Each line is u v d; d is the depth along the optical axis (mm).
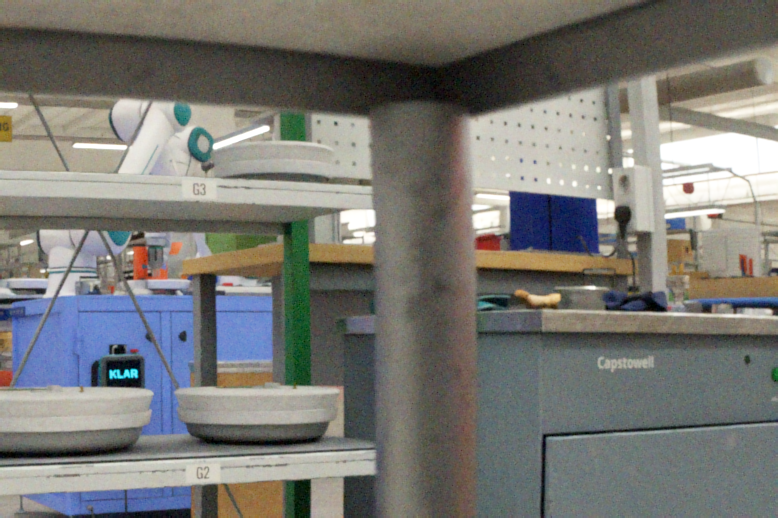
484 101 277
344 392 2132
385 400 277
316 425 1862
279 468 1712
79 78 266
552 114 2480
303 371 2178
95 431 1702
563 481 1614
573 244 2569
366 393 2061
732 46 198
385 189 273
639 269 2462
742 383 1754
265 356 4883
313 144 1853
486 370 1733
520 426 1658
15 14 247
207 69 275
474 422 273
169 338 4753
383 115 272
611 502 1645
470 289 271
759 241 10176
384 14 243
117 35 268
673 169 10358
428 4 233
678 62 213
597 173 2524
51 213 1999
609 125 2514
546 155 2475
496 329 1691
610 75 233
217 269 2551
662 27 216
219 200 1670
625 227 2412
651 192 2400
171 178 1647
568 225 2563
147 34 265
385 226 274
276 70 281
